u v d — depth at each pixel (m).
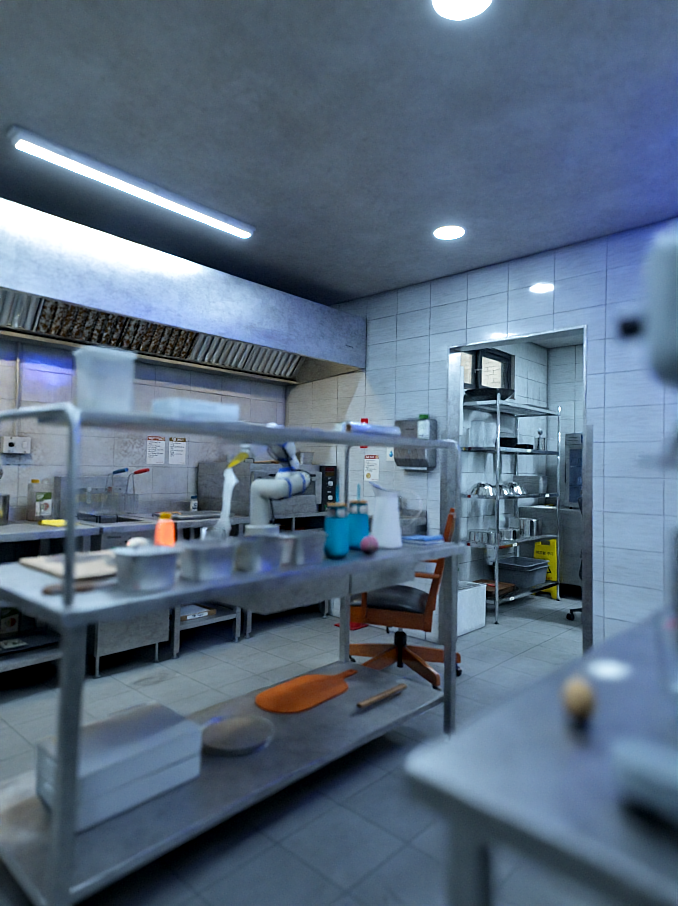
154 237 3.521
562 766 0.675
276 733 2.212
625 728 0.780
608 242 3.367
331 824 1.996
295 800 2.130
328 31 1.855
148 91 2.168
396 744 2.567
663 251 0.636
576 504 5.683
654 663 1.049
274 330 3.878
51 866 1.358
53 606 1.366
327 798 2.147
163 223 3.316
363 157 2.571
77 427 1.361
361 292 4.507
